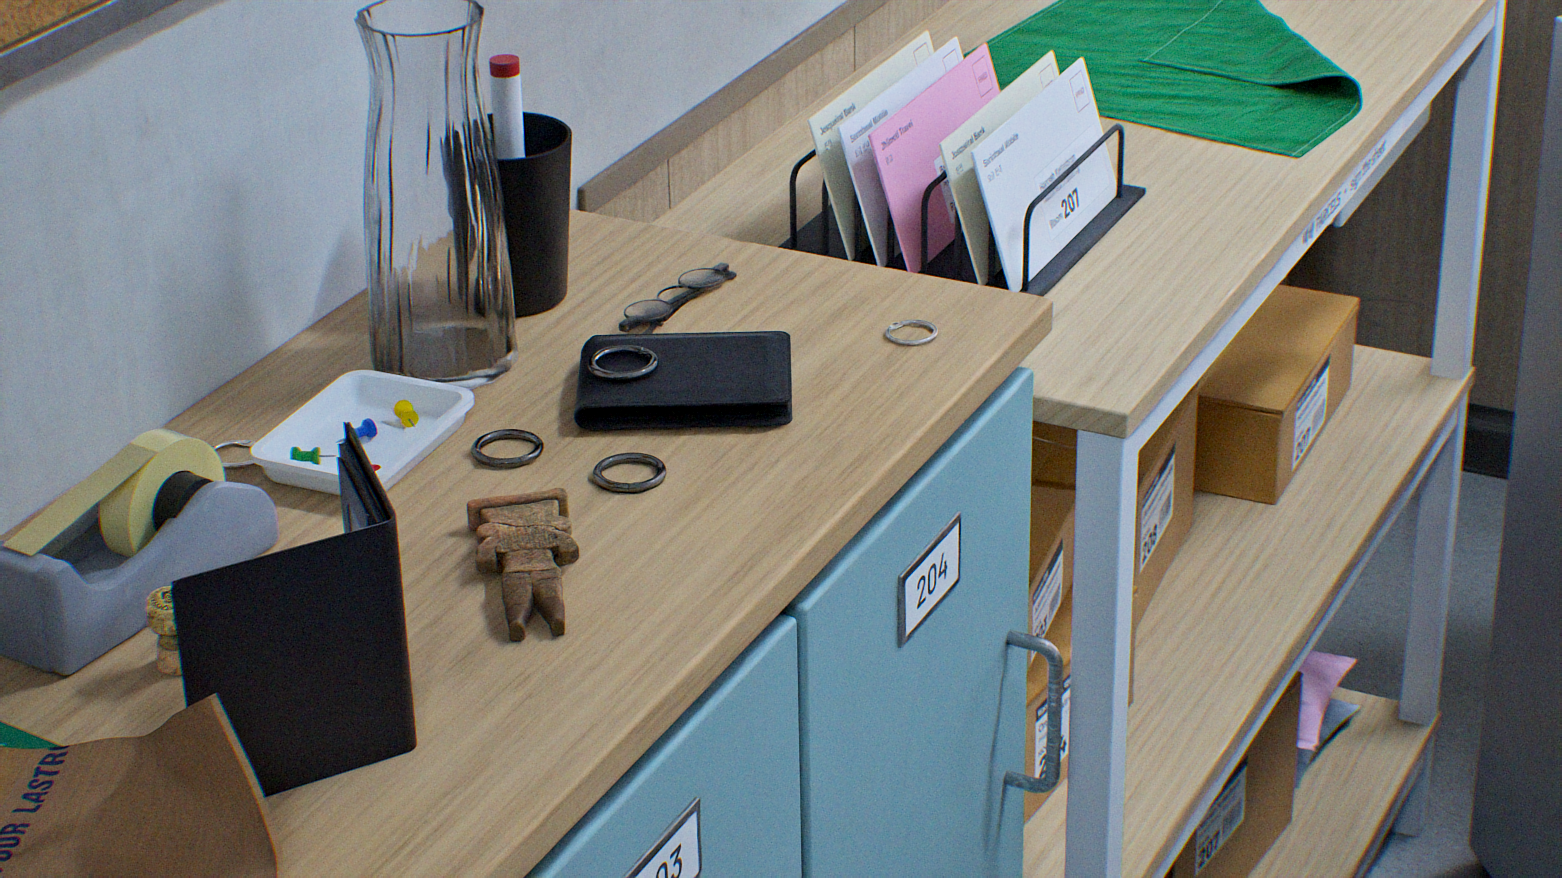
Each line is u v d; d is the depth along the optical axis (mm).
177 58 1526
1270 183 2078
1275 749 2589
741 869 1454
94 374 1514
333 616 1238
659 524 1464
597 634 1372
